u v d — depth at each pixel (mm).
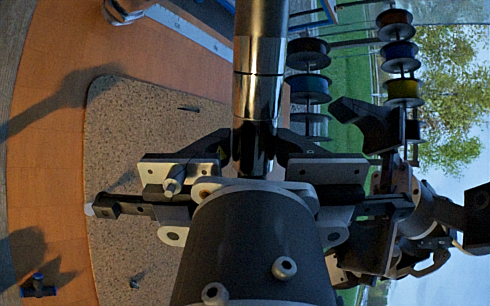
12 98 161
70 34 204
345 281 282
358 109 185
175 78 350
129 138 285
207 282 54
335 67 5916
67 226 216
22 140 173
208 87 416
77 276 219
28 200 179
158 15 307
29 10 157
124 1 205
